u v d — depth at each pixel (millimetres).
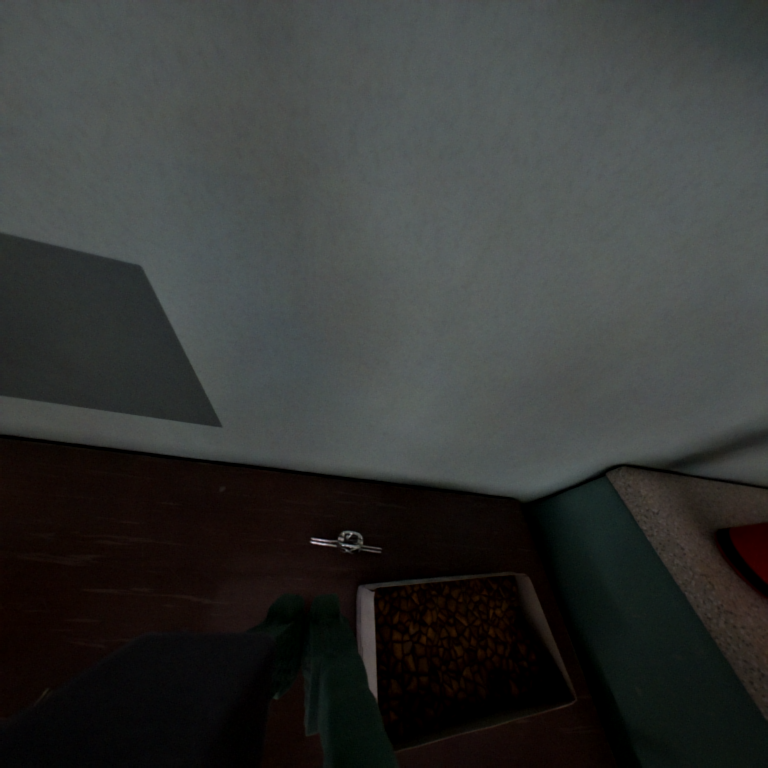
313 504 364
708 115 97
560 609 388
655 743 265
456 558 362
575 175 112
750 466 330
